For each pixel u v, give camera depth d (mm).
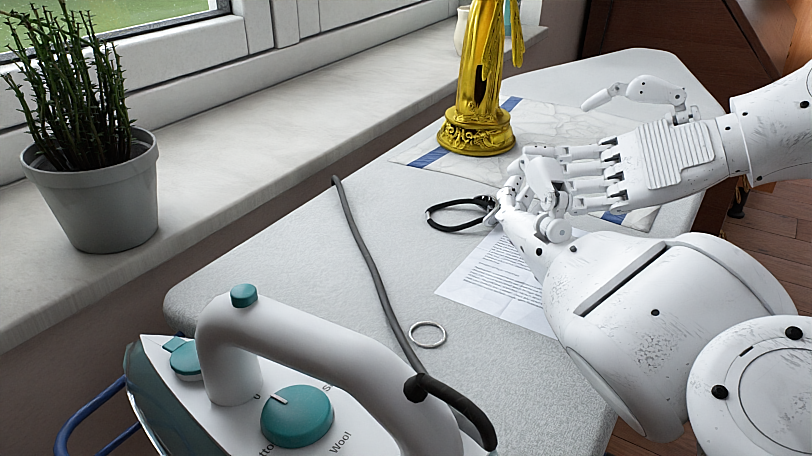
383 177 718
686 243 318
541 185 422
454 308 506
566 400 420
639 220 636
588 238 382
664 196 523
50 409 530
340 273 547
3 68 619
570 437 393
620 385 291
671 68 1121
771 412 244
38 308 468
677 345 291
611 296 331
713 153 506
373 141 863
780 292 291
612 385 295
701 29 1464
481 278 543
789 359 253
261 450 328
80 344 536
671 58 1180
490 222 609
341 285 531
